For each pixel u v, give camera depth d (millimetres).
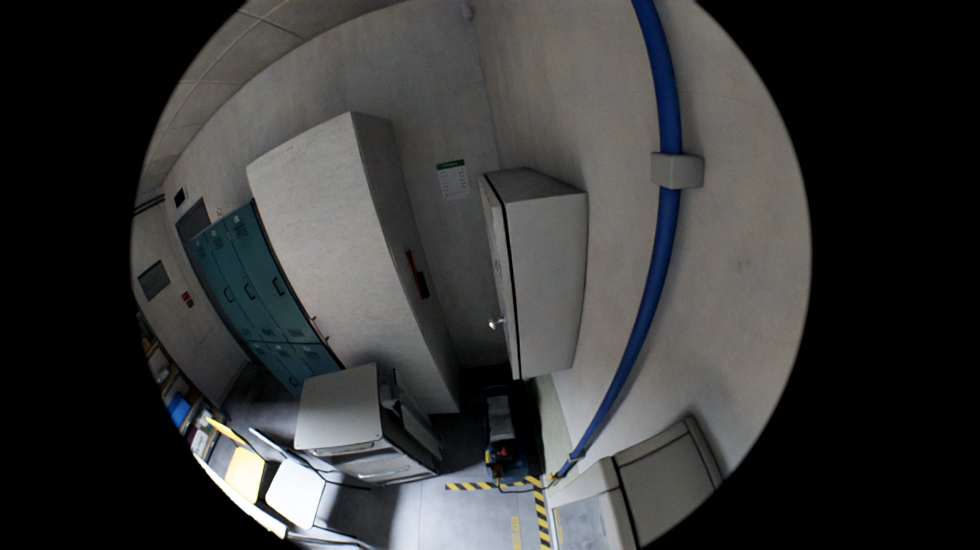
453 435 1364
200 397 952
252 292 951
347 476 1029
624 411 234
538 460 1087
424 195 1260
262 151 1049
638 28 93
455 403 1411
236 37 348
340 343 1119
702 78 67
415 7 751
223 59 417
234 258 851
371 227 831
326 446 612
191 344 1250
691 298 131
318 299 981
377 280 935
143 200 660
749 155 57
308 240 843
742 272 78
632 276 223
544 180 405
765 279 59
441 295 1562
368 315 1022
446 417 1510
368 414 769
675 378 143
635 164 180
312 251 867
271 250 858
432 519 781
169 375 694
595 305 335
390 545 571
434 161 1178
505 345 1804
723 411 74
